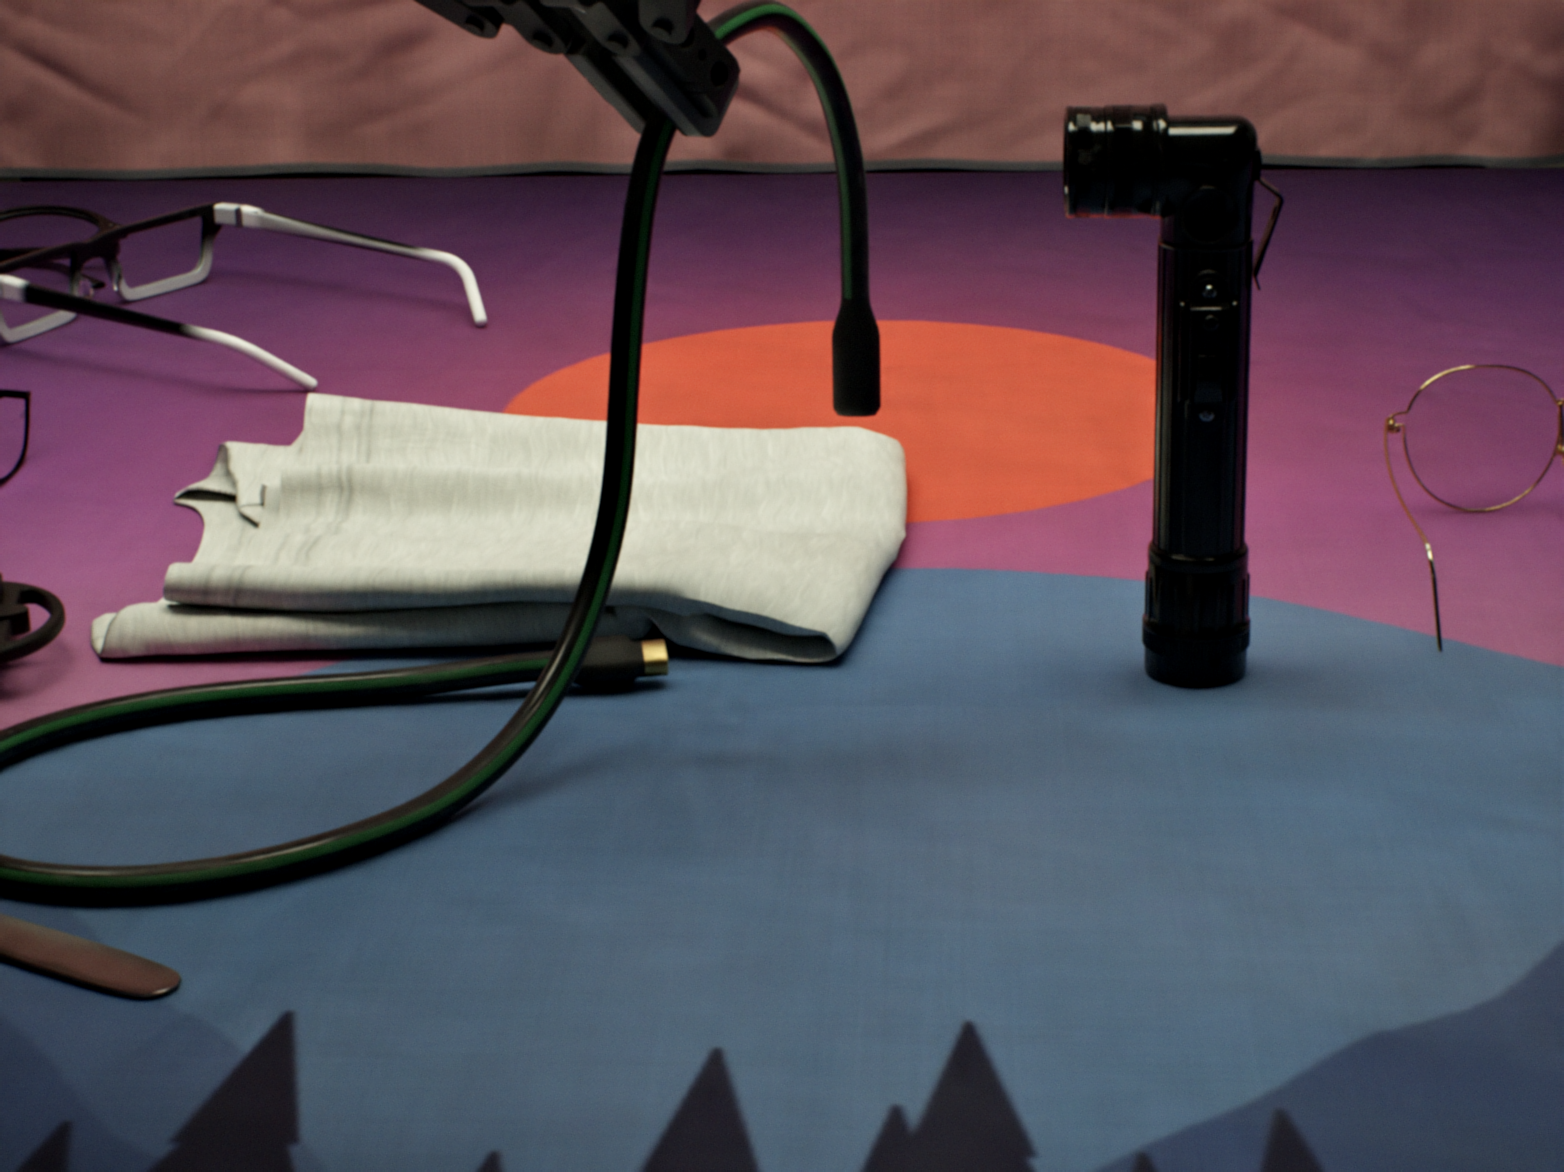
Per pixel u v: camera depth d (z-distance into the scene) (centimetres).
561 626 86.5
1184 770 78.0
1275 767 78.0
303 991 67.6
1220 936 69.2
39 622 89.7
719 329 118.5
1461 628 87.0
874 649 86.3
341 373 113.8
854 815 75.8
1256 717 81.1
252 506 97.9
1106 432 105.0
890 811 76.0
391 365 114.7
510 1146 61.2
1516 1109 61.7
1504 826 74.4
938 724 81.1
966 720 81.3
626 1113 62.3
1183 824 74.9
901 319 119.3
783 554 89.3
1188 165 78.8
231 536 96.1
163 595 86.5
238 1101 63.1
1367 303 120.3
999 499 98.5
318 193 142.2
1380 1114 61.7
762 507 94.1
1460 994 66.4
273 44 144.7
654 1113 62.3
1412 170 142.3
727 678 84.5
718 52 78.5
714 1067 64.0
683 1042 65.1
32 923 70.5
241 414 109.1
